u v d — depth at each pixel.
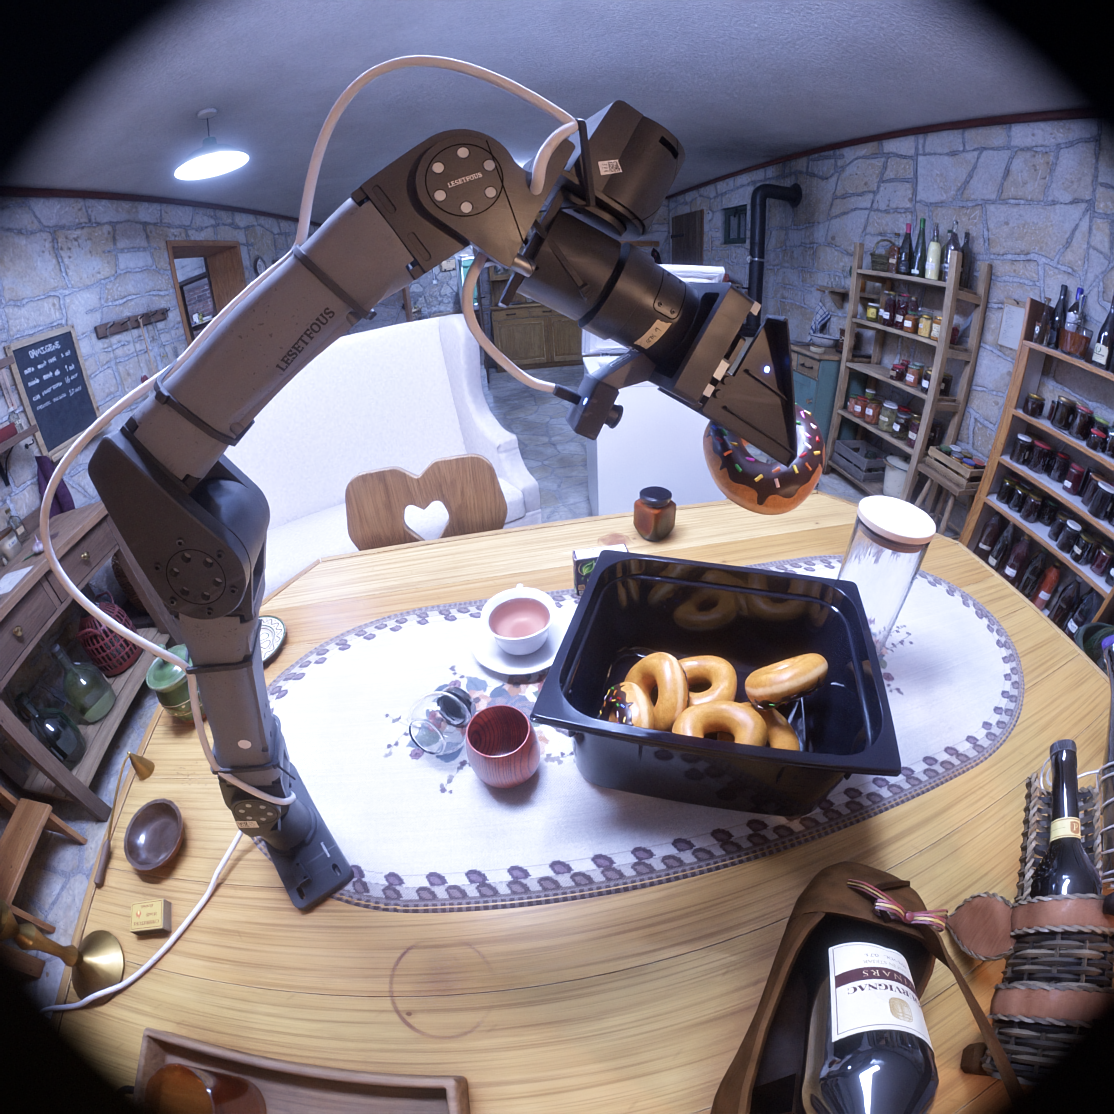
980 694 0.511
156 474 0.182
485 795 0.475
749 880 0.378
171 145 1.126
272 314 0.178
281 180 2.274
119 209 1.358
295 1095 0.191
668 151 0.195
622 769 0.429
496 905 0.373
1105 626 1.046
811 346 2.551
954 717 0.491
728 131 2.225
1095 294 0.947
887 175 1.817
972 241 1.471
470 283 0.219
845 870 0.312
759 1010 0.246
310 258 0.172
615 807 0.458
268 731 0.333
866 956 0.215
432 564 0.851
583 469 3.014
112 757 1.204
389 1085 0.204
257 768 0.315
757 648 0.586
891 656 0.595
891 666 0.580
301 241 0.192
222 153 1.190
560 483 2.857
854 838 0.394
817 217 2.582
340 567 0.858
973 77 0.776
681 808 0.451
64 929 0.633
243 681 0.279
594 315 0.244
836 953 0.235
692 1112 0.204
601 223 0.227
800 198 2.672
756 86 1.456
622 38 1.117
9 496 1.019
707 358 0.240
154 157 1.149
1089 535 1.156
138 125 0.837
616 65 1.372
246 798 0.322
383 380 1.737
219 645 0.252
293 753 0.511
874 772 0.313
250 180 2.043
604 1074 0.240
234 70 0.807
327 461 1.717
